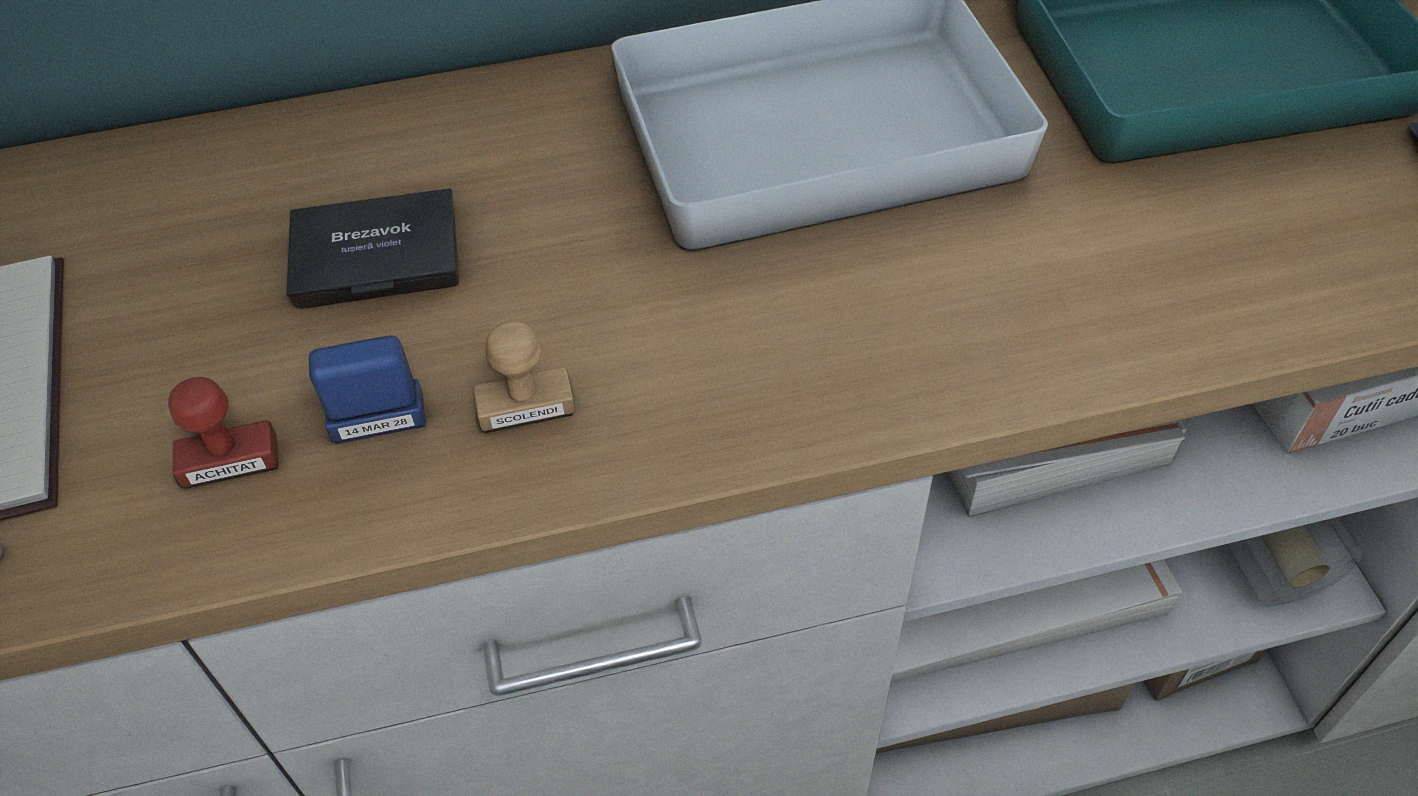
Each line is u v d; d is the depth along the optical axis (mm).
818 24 967
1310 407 1043
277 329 824
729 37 953
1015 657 1260
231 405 786
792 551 813
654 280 846
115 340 821
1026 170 888
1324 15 1012
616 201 894
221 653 741
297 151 933
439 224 857
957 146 919
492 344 721
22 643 686
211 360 809
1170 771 1554
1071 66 915
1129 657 1258
